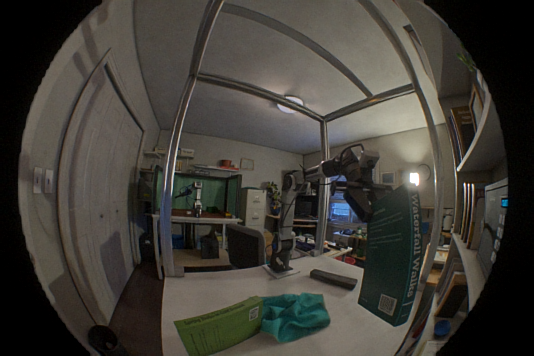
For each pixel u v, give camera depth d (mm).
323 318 269
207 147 3046
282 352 179
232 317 203
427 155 1366
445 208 929
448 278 176
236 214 1892
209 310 315
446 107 289
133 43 517
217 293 412
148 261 1720
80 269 327
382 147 2166
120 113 911
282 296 365
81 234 452
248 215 2684
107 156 857
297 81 1324
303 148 3617
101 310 334
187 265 1609
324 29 620
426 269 271
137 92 1077
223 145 3207
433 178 1272
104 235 793
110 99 657
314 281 520
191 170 2884
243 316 221
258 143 3512
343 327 233
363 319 240
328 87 1329
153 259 1776
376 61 753
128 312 612
